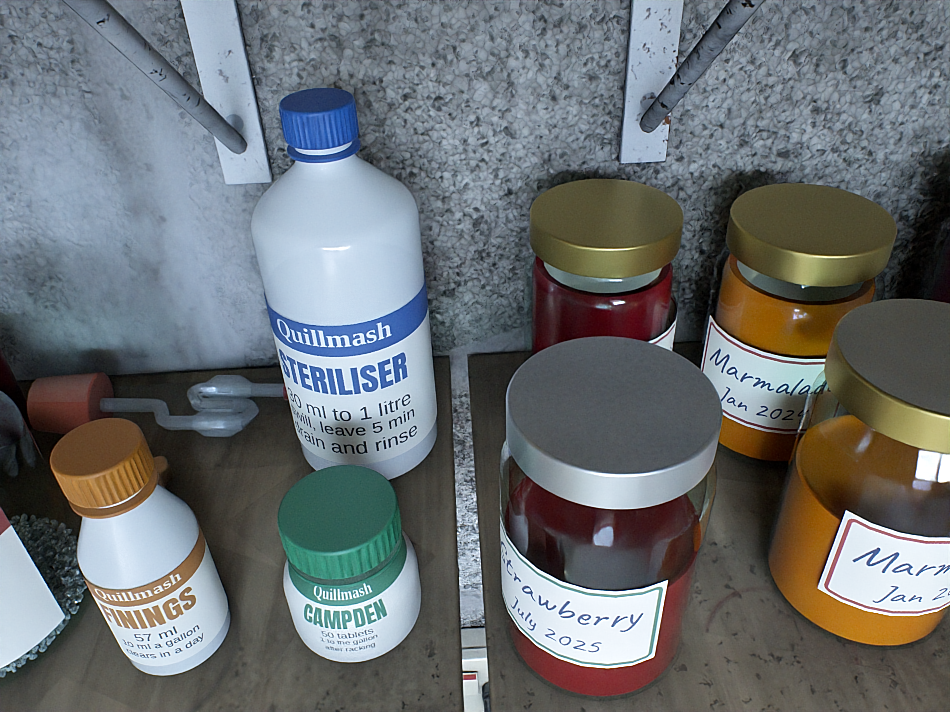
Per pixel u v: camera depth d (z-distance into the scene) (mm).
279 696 290
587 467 218
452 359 458
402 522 354
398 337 328
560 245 320
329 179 298
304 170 299
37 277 413
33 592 286
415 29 347
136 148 372
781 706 281
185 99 290
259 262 315
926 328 263
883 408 240
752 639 302
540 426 232
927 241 428
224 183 386
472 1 342
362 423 345
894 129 388
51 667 302
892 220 323
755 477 368
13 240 399
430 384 365
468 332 447
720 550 335
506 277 427
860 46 362
